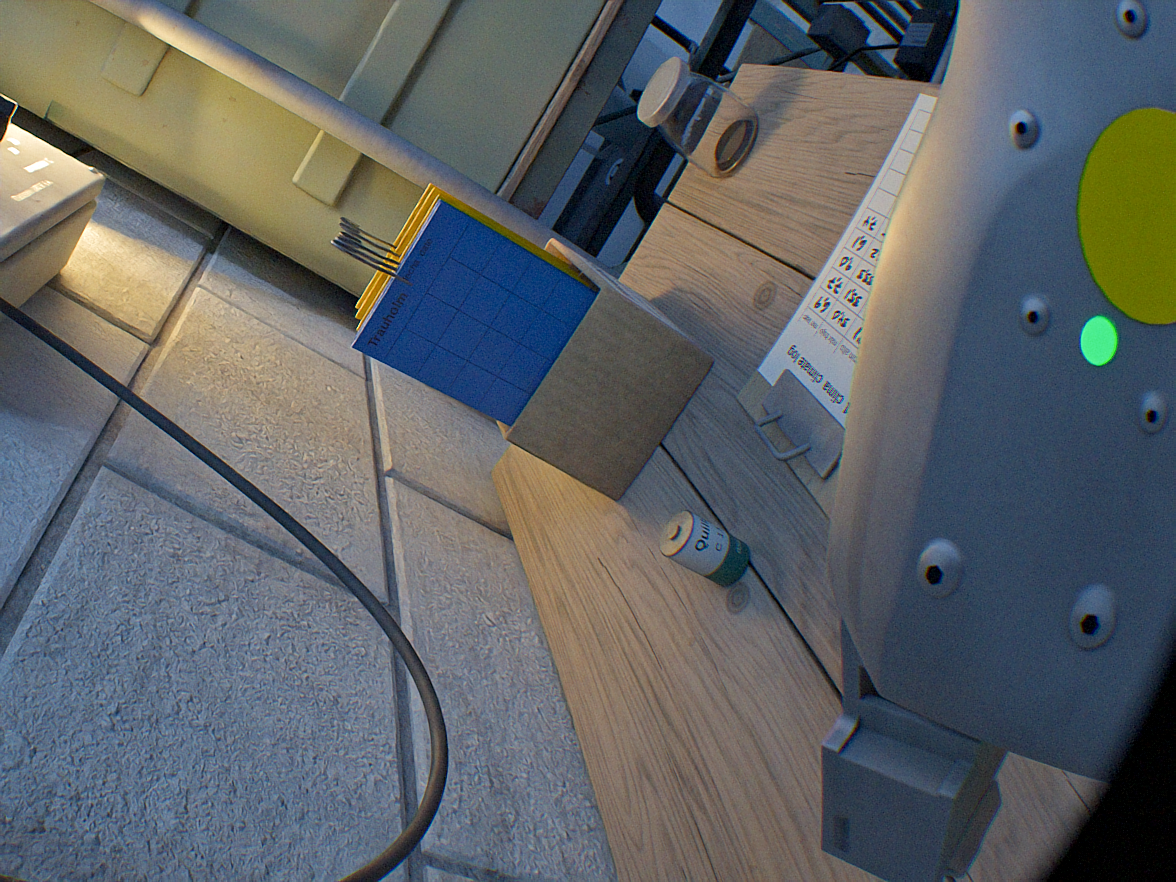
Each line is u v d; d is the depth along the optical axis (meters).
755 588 0.393
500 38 0.872
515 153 0.898
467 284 0.542
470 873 0.334
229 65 0.858
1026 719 0.054
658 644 0.445
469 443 0.888
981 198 0.063
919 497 0.071
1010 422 0.061
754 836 0.286
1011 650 0.058
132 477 0.522
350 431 0.755
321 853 0.308
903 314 0.075
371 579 0.542
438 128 0.899
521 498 0.726
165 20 0.852
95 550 0.431
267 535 0.529
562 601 0.572
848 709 0.095
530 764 0.428
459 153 0.902
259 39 0.893
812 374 0.431
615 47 0.858
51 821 0.266
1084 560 0.051
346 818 0.334
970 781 0.073
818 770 0.278
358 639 0.472
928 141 0.072
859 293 0.419
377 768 0.375
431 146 0.903
